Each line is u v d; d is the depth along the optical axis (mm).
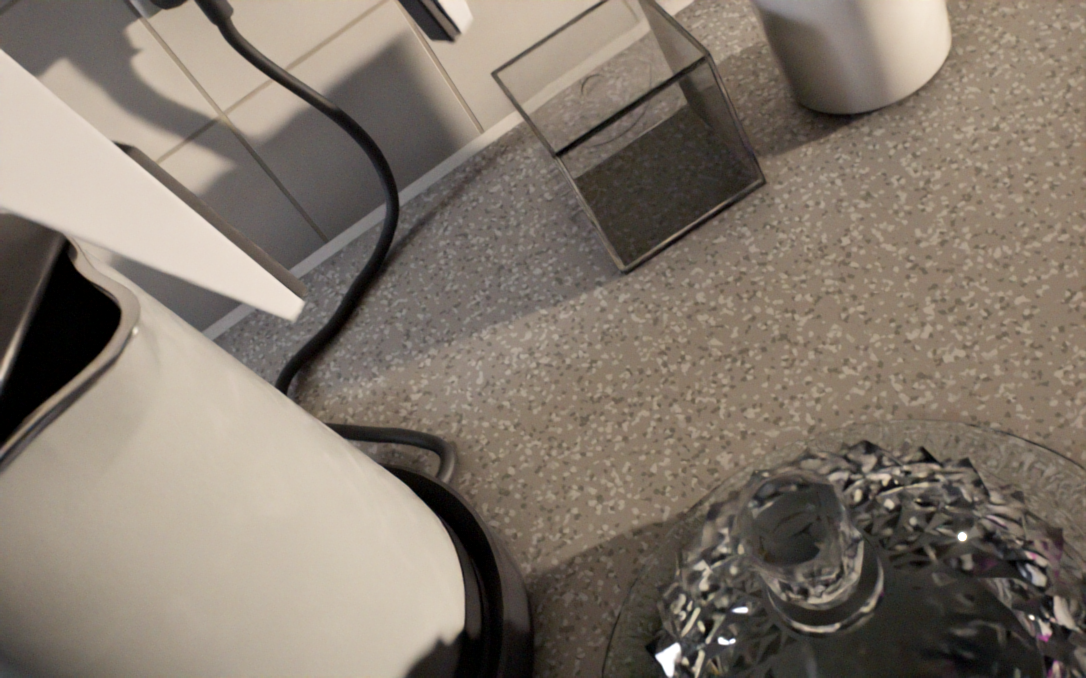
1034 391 419
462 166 642
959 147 501
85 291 385
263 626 348
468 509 467
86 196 126
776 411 461
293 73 580
